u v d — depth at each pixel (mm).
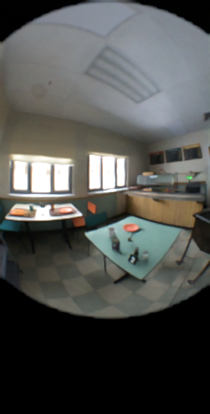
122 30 326
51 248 1009
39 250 841
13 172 1308
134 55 670
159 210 1970
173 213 1684
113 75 1025
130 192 2696
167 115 1921
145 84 1149
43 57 517
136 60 743
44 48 389
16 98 1005
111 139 2909
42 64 617
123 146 3189
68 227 1762
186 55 419
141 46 519
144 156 3944
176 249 883
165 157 3480
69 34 314
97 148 2553
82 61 751
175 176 3093
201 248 354
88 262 864
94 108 1806
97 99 1544
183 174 2847
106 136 2823
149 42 436
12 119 1284
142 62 760
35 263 514
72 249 1128
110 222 2342
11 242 648
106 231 874
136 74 980
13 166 1322
